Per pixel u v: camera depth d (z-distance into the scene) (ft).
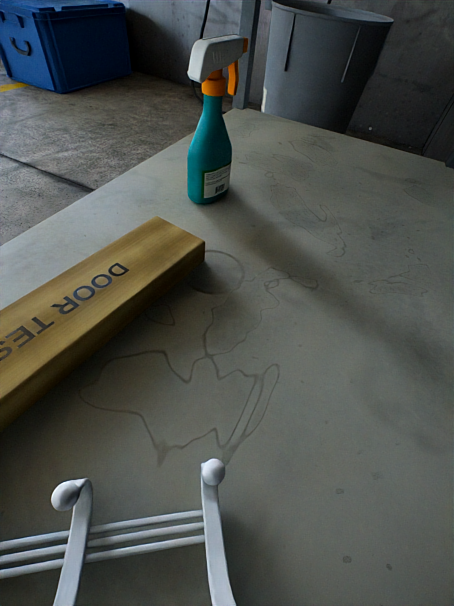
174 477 0.836
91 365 1.027
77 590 0.628
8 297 1.175
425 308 1.370
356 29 2.483
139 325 1.152
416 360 1.177
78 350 0.969
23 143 3.869
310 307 1.302
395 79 4.716
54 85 5.039
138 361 1.054
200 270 1.382
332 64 2.662
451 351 1.224
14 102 4.699
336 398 1.039
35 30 4.560
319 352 1.155
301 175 2.101
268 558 0.744
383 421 1.002
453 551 0.791
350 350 1.176
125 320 1.110
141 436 0.897
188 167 1.606
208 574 0.663
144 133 4.441
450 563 0.774
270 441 0.925
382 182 2.158
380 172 2.264
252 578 0.717
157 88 5.850
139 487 0.813
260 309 1.266
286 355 1.132
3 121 4.225
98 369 1.020
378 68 4.717
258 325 1.210
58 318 0.991
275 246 1.553
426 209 1.967
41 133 4.104
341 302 1.340
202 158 1.528
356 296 1.375
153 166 1.971
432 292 1.445
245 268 1.422
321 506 0.827
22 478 0.799
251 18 2.374
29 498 0.773
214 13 5.160
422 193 2.110
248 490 0.834
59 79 4.992
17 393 0.840
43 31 4.525
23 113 4.467
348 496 0.849
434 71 4.470
